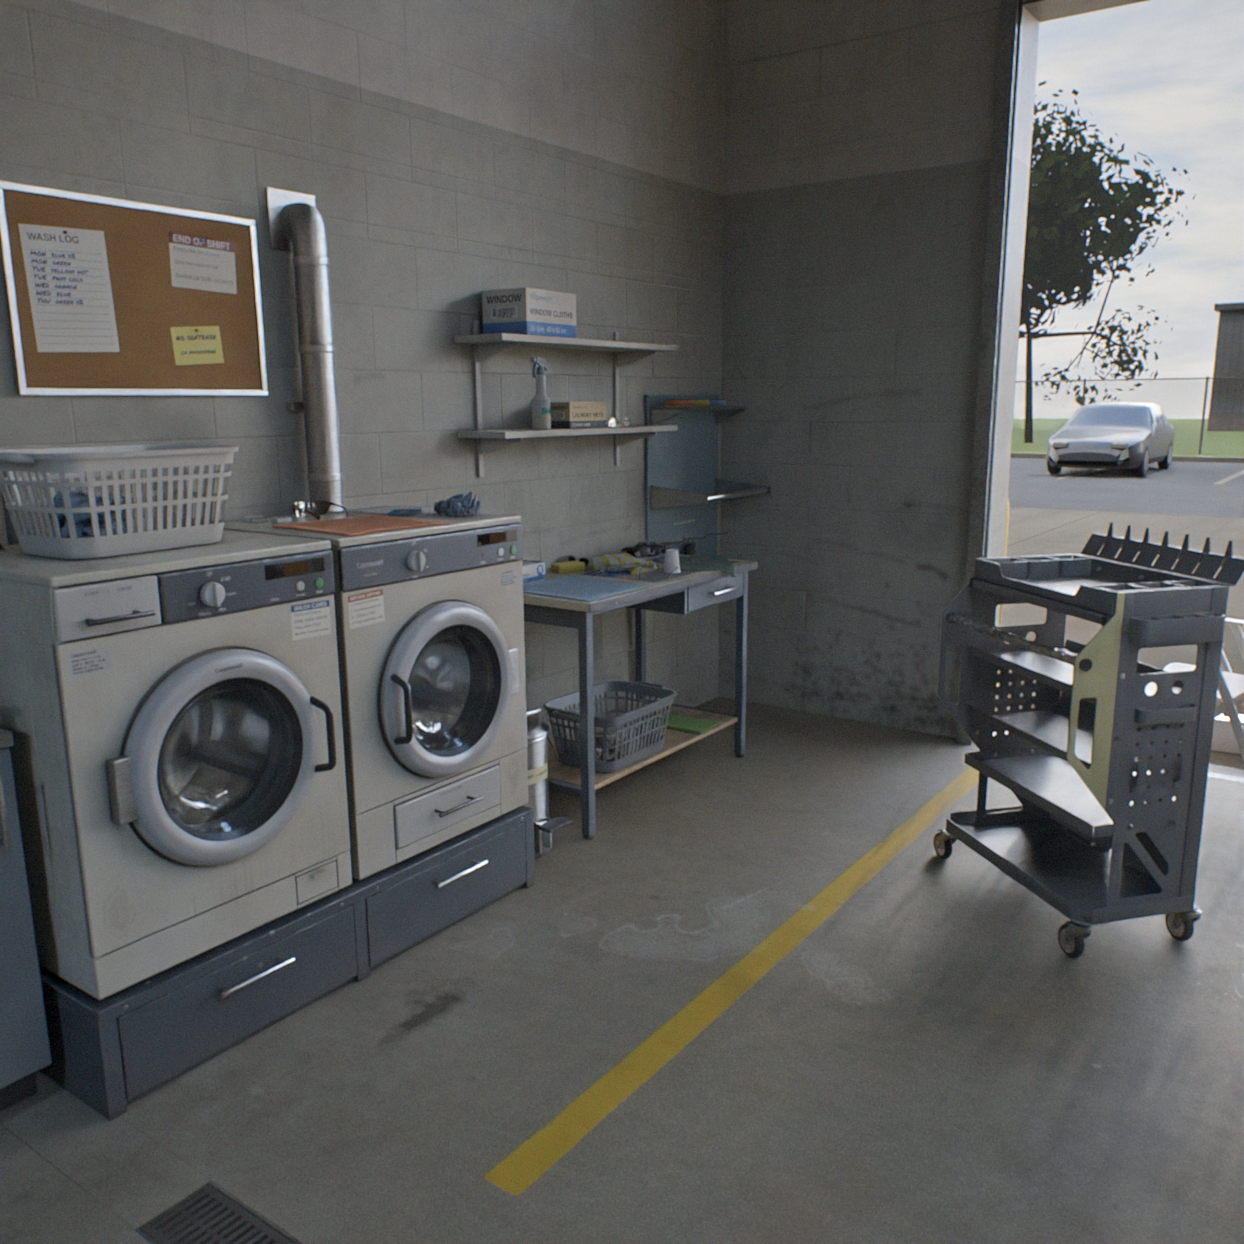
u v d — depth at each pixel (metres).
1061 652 2.838
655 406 4.771
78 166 2.667
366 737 2.789
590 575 4.152
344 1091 2.406
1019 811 3.590
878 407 4.841
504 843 3.285
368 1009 2.733
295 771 2.572
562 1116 2.316
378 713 2.824
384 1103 2.364
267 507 3.230
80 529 2.370
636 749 4.008
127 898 2.290
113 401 2.808
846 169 4.737
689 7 4.698
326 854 2.725
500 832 3.260
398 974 2.900
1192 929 3.001
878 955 2.980
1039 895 3.052
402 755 2.858
